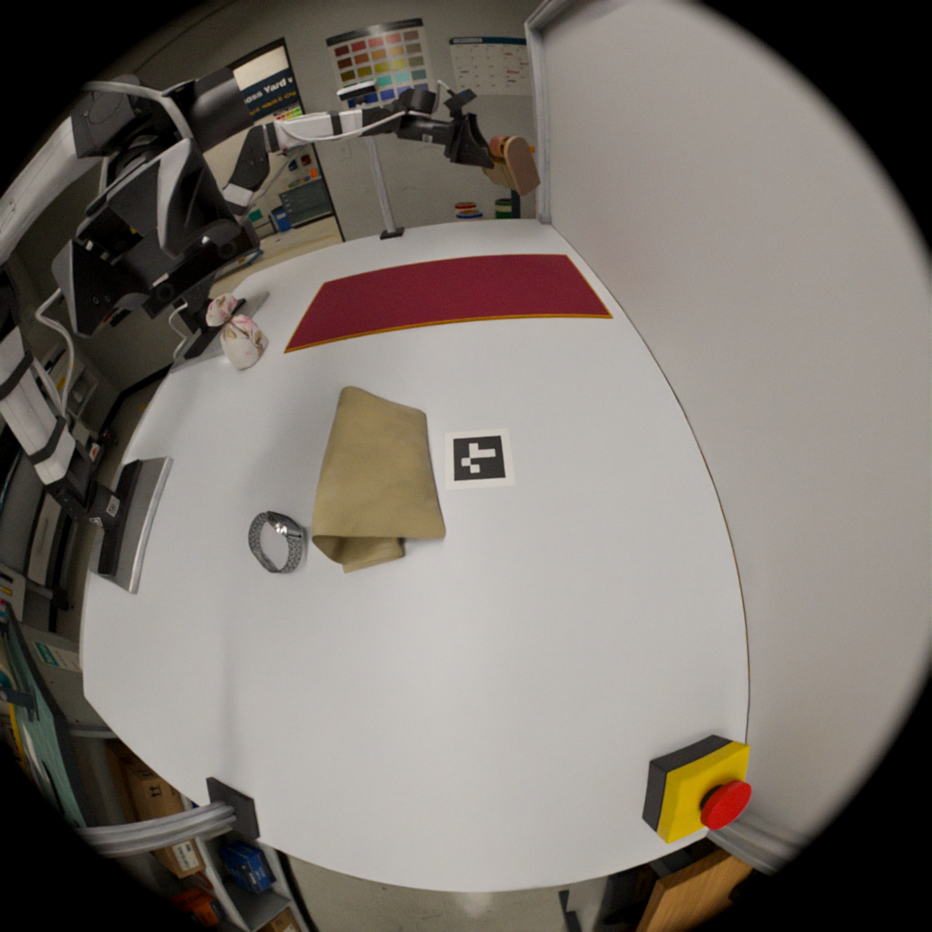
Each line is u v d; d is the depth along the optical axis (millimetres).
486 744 162
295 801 130
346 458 226
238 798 115
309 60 446
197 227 101
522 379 329
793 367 118
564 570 224
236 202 330
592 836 94
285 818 116
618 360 331
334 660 206
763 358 149
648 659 175
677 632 179
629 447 271
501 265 477
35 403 110
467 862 95
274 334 466
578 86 205
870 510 53
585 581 217
